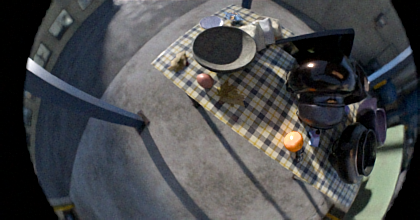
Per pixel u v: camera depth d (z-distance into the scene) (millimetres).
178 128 1197
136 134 1168
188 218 890
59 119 1165
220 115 464
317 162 392
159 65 539
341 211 702
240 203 957
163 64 539
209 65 460
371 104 295
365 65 1417
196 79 510
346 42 198
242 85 500
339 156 290
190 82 506
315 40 265
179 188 1006
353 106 467
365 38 1012
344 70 207
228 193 997
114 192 903
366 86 267
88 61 1631
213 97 485
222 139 1165
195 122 1216
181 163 1090
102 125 1186
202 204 955
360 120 357
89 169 949
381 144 201
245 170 1069
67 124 1147
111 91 1343
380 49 748
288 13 1876
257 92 491
